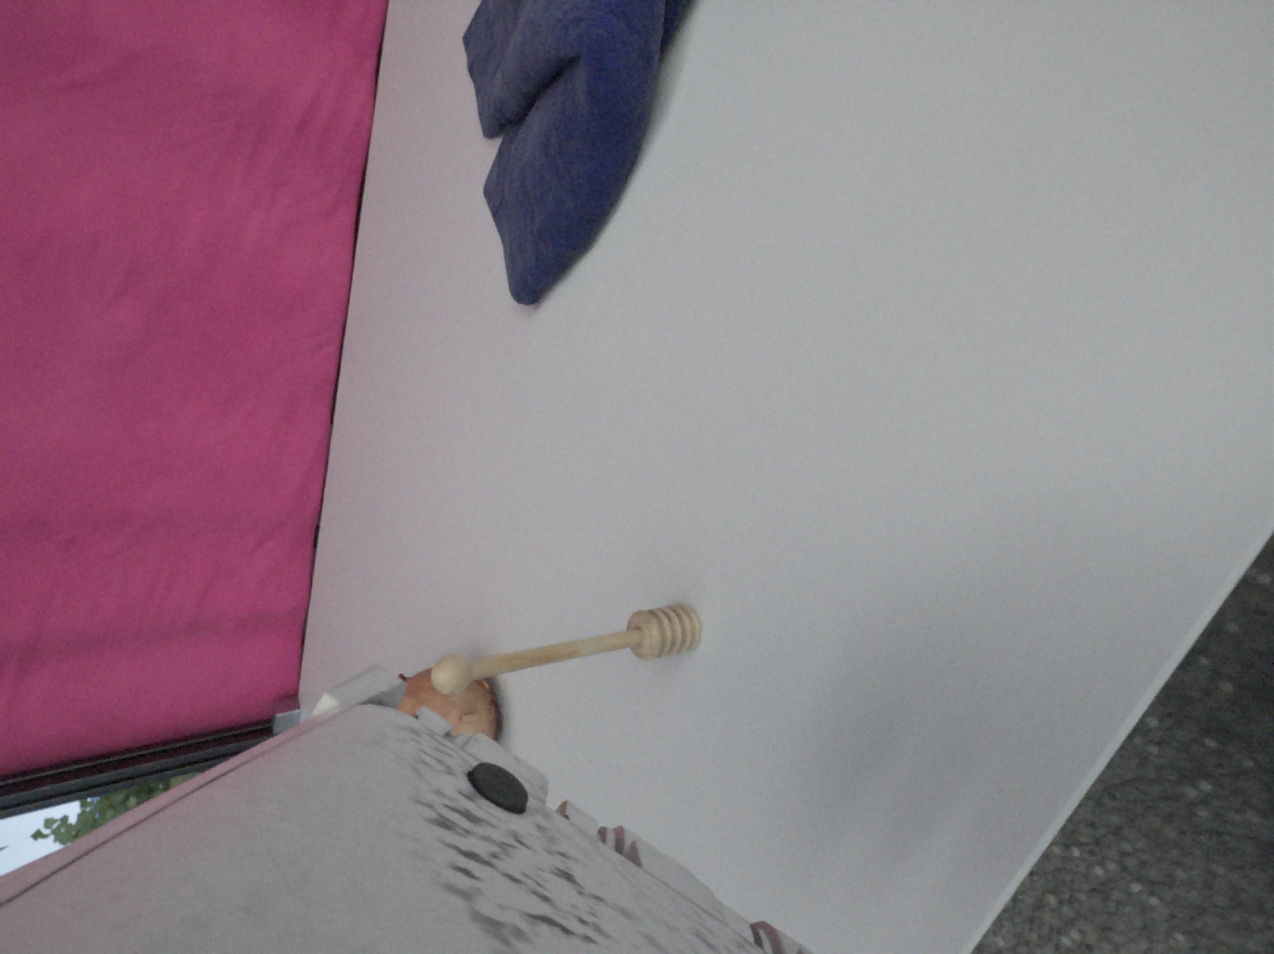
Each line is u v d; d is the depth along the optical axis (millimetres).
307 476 818
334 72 647
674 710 248
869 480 182
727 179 233
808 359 201
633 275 279
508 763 57
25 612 695
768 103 218
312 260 709
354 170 702
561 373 329
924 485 168
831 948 187
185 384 698
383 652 580
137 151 593
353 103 662
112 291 619
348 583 701
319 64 638
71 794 764
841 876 185
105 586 737
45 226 565
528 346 360
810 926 193
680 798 243
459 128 462
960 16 165
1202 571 123
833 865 187
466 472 430
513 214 321
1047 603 144
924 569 168
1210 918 646
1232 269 120
